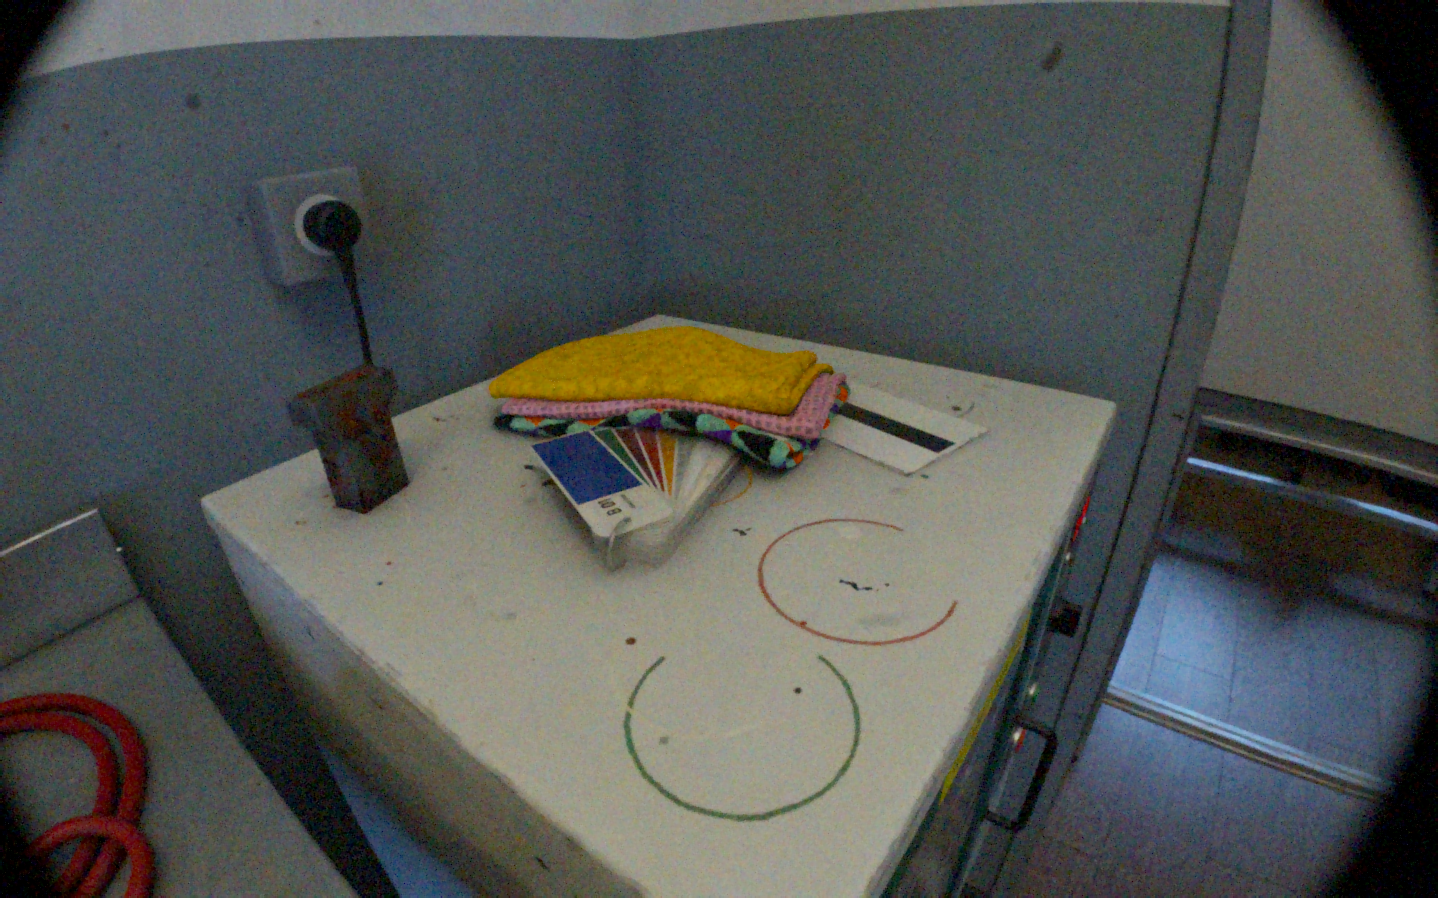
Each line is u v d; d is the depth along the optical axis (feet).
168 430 1.703
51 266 1.386
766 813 0.815
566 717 0.966
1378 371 2.489
